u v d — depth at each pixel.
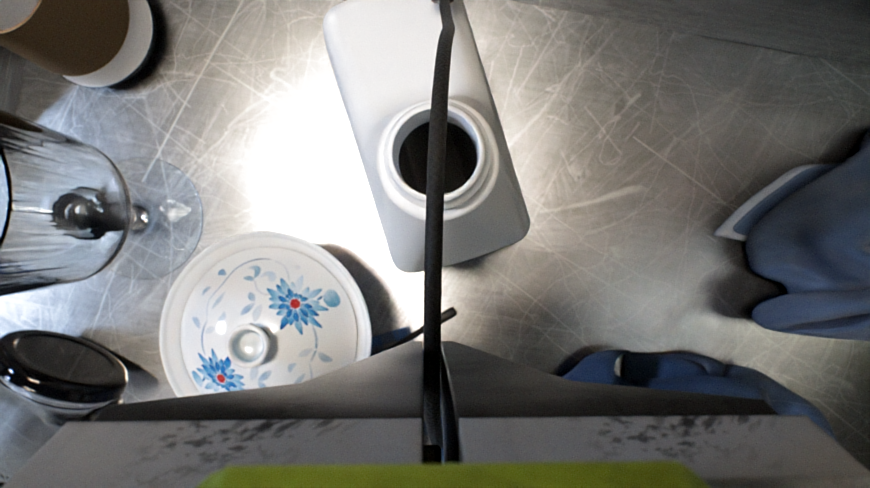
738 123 0.361
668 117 0.363
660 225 0.363
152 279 0.375
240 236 0.304
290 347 0.291
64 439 0.065
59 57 0.317
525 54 0.365
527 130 0.366
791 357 0.361
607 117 0.364
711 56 0.361
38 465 0.061
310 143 0.371
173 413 0.075
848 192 0.278
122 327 0.376
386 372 0.097
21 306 0.378
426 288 0.117
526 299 0.367
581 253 0.365
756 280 0.362
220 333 0.292
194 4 0.372
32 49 0.304
